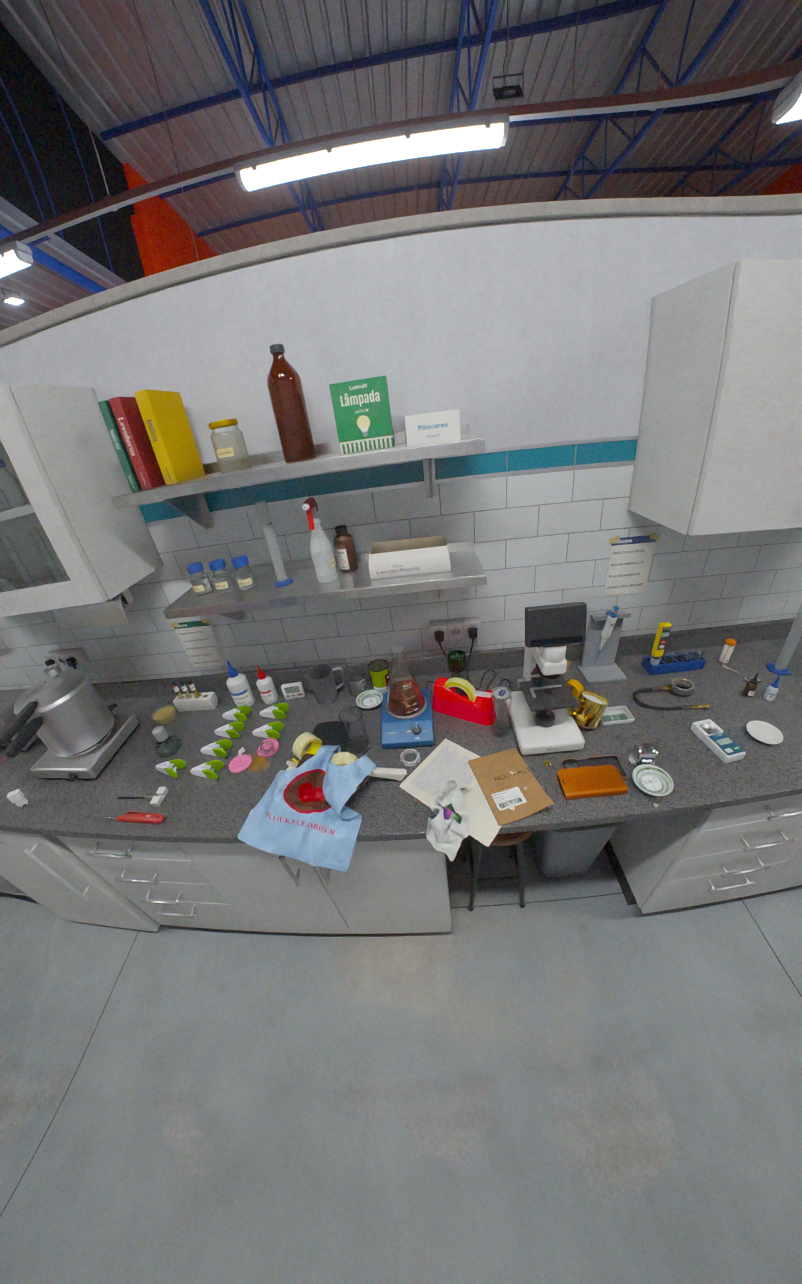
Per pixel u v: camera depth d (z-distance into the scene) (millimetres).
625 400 931
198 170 1364
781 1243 664
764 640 1294
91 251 4123
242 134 4513
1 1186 822
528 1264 666
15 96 3097
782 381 643
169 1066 1025
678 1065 900
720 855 1004
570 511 1093
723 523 803
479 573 985
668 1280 644
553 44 3748
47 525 831
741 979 1046
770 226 701
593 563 1178
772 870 1085
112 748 1180
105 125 3969
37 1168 835
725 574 1184
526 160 5701
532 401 943
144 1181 803
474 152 5456
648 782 876
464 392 938
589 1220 698
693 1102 826
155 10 3082
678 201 687
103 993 1220
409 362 904
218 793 1027
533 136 5139
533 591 1235
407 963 1281
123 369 903
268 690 1334
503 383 924
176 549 1176
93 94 3603
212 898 1186
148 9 3080
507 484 1058
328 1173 802
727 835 942
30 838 1016
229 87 3829
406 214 7165
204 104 3910
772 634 1280
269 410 965
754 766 863
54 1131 885
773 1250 660
